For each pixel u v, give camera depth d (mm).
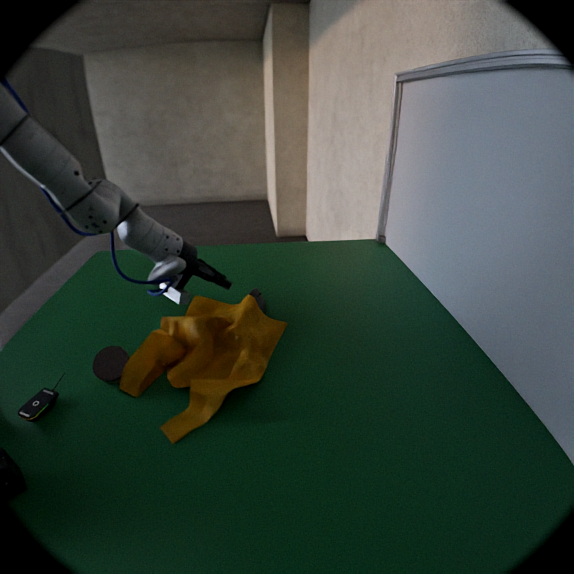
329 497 462
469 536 397
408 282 1054
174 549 392
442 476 483
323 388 656
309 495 465
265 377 684
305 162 3591
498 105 627
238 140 5106
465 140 763
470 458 507
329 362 724
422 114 964
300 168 3618
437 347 764
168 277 611
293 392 647
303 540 408
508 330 660
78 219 482
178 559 381
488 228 710
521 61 503
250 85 4710
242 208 5210
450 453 518
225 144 5112
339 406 615
